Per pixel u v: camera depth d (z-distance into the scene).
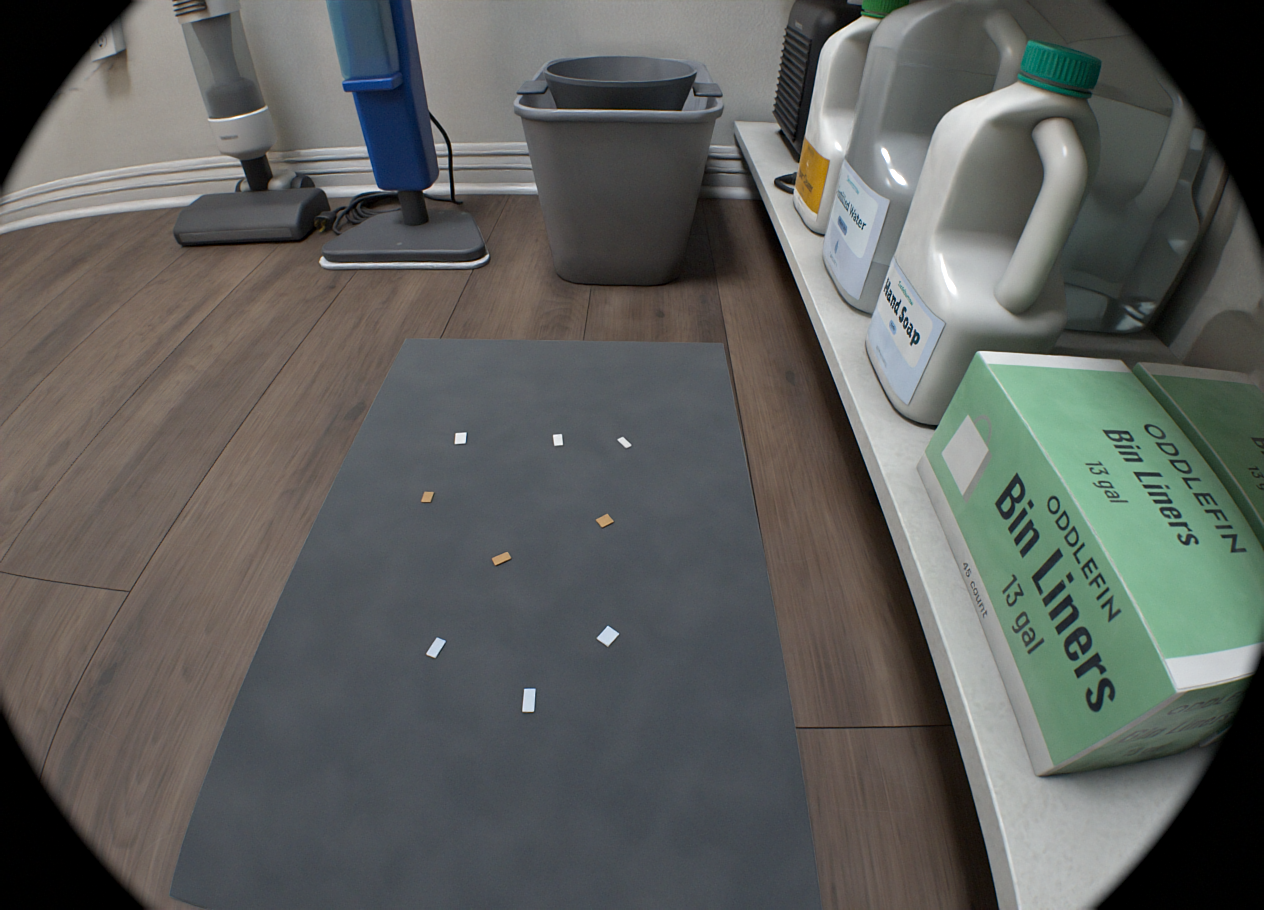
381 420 0.613
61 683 0.392
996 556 0.288
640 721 0.391
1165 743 0.218
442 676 0.412
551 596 0.461
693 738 0.382
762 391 0.661
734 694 0.405
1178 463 0.248
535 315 0.777
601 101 0.658
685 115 0.637
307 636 0.432
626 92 0.645
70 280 0.891
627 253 0.792
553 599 0.459
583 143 0.672
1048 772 0.234
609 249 0.788
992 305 0.344
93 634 0.426
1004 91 0.303
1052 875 0.207
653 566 0.483
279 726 0.380
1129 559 0.209
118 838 0.315
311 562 0.481
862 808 0.351
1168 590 0.198
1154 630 0.186
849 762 0.373
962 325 0.348
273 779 0.354
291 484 0.552
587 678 0.413
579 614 0.450
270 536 0.506
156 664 0.412
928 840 0.335
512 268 0.874
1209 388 0.293
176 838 0.323
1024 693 0.255
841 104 0.583
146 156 1.059
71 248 0.995
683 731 0.386
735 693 0.405
